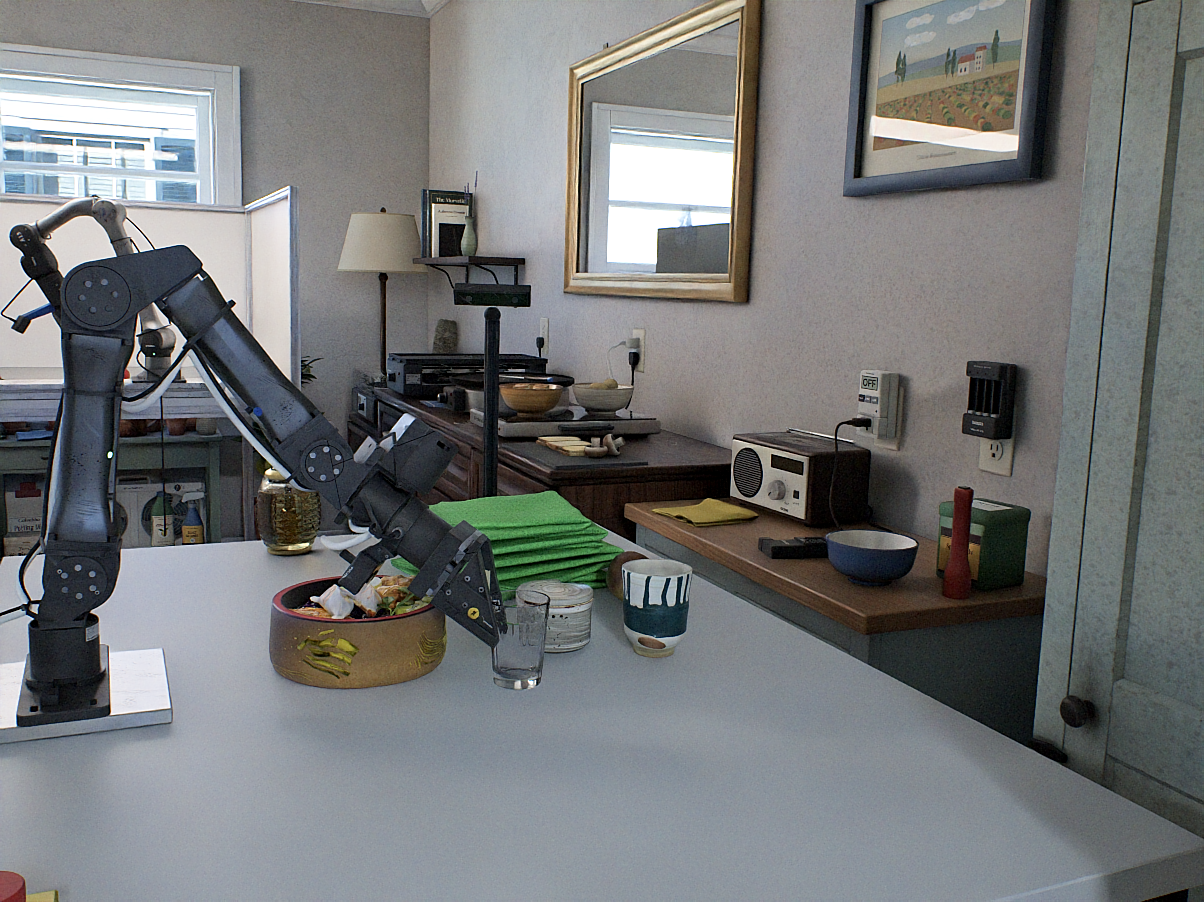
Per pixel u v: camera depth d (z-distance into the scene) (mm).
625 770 951
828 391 2131
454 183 4480
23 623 1296
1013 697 1550
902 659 1461
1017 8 1637
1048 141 1607
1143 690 1037
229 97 4467
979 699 1525
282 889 751
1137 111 1019
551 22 3427
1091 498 1081
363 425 4069
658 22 2751
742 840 836
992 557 1529
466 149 4310
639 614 1223
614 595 1437
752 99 2327
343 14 4610
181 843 807
